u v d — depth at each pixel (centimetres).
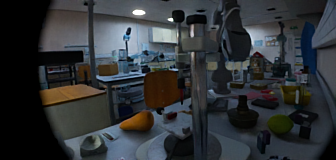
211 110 58.8
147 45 574.4
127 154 31.8
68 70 346.2
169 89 131.5
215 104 63.1
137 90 320.6
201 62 17.5
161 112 37.3
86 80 340.1
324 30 44.7
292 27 615.2
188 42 16.8
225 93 77.9
